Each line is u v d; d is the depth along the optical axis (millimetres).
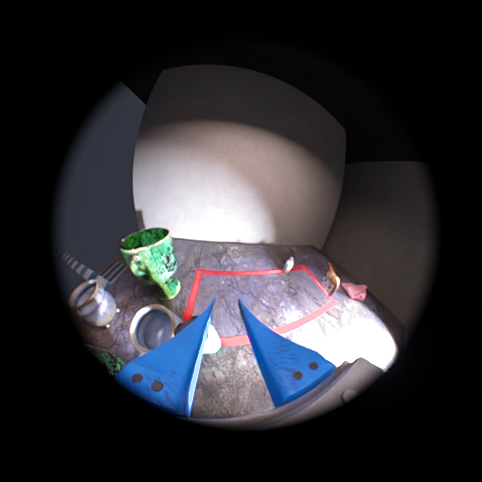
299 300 375
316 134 593
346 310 250
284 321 277
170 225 751
